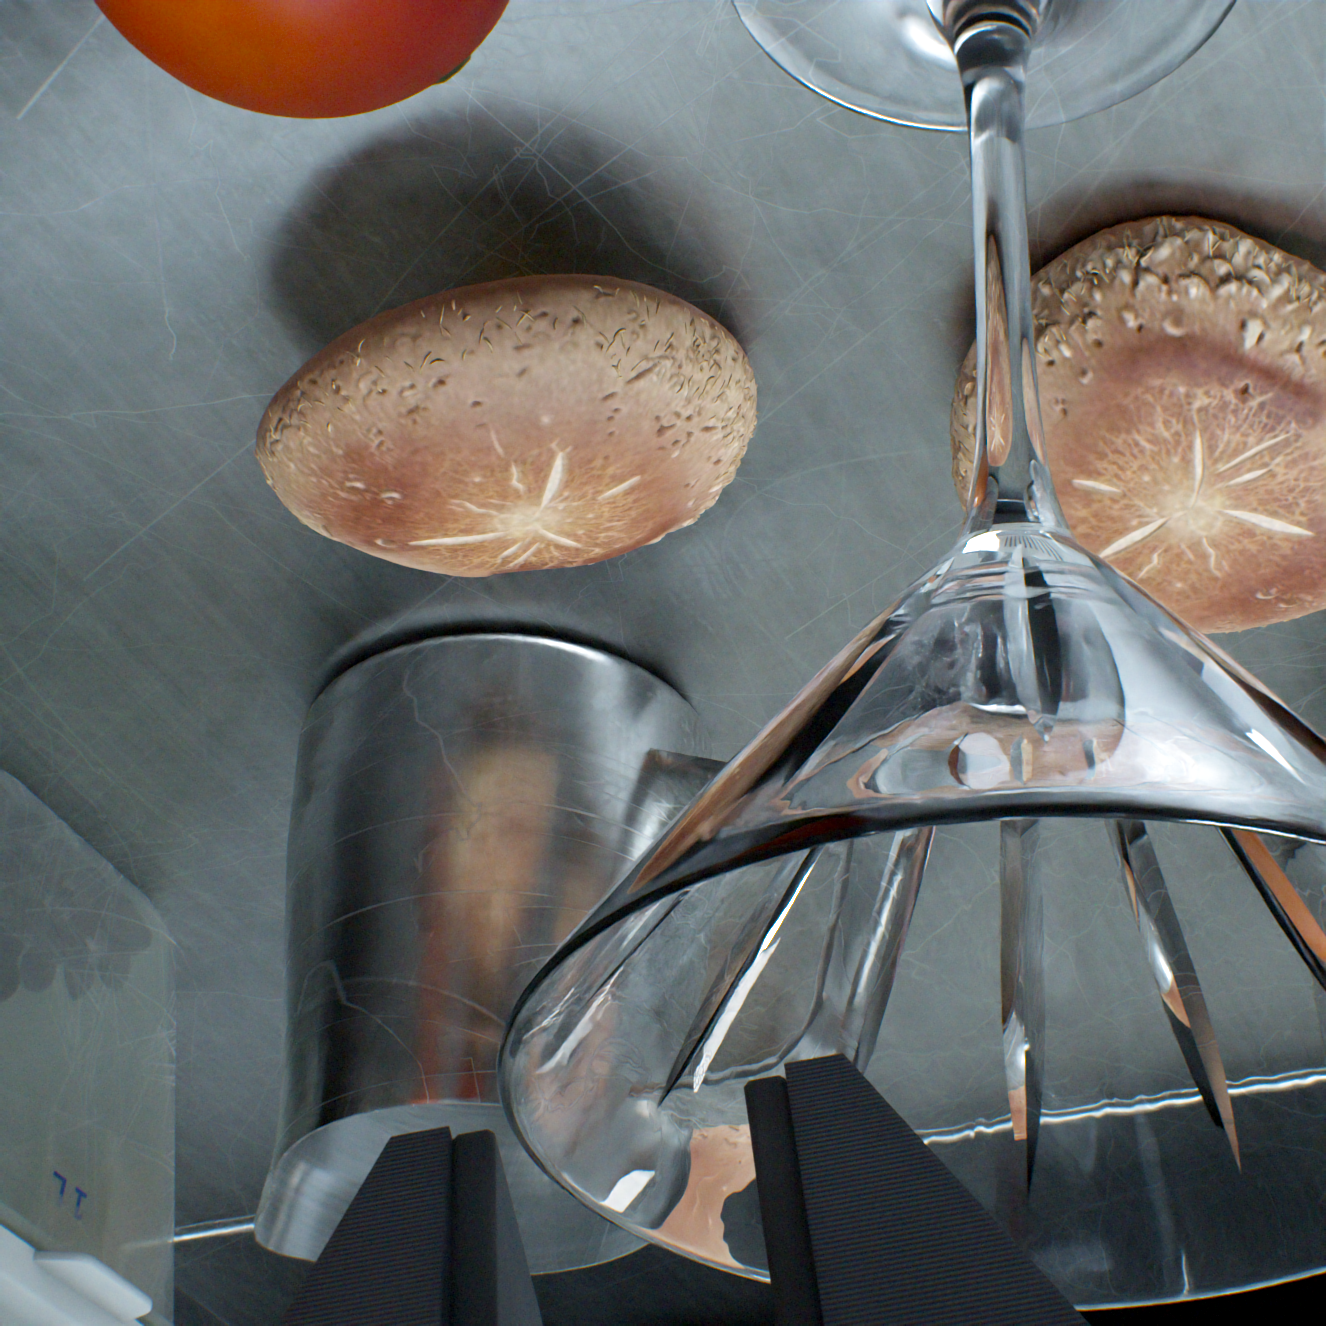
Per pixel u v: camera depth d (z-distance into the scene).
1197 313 0.468
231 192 0.474
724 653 0.573
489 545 0.496
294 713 0.593
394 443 0.472
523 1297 0.141
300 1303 0.130
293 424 0.479
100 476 0.533
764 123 0.459
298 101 0.370
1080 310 0.473
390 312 0.467
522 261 0.485
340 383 0.470
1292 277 0.471
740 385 0.489
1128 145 0.461
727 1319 0.832
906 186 0.470
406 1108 0.590
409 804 0.547
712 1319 0.832
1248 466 0.478
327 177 0.471
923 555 0.547
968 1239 0.126
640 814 0.555
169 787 0.616
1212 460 0.478
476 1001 0.525
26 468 0.532
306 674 0.582
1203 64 0.447
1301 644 0.567
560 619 0.565
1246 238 0.470
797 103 0.456
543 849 0.541
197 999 0.689
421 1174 0.138
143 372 0.510
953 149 0.463
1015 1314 0.120
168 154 0.467
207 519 0.543
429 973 0.529
